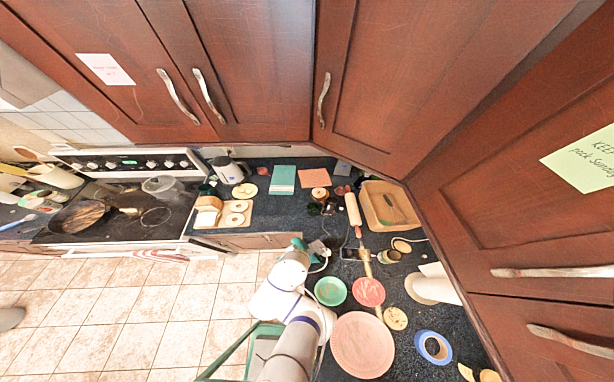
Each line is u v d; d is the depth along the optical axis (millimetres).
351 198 1007
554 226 234
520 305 267
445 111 340
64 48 397
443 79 306
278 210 1018
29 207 923
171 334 1326
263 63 438
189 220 973
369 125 476
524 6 212
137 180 1157
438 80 318
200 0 335
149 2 330
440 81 318
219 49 408
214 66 440
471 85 291
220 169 975
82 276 1576
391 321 687
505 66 255
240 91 501
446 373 604
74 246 951
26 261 1654
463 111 323
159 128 603
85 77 451
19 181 1104
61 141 976
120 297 1475
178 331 1337
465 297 359
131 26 360
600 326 195
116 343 1292
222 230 936
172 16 349
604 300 192
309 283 778
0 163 862
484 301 321
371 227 910
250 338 1314
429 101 344
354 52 366
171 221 967
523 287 262
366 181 963
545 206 242
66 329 1341
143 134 625
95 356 1247
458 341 657
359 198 1063
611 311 188
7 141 972
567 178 220
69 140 972
